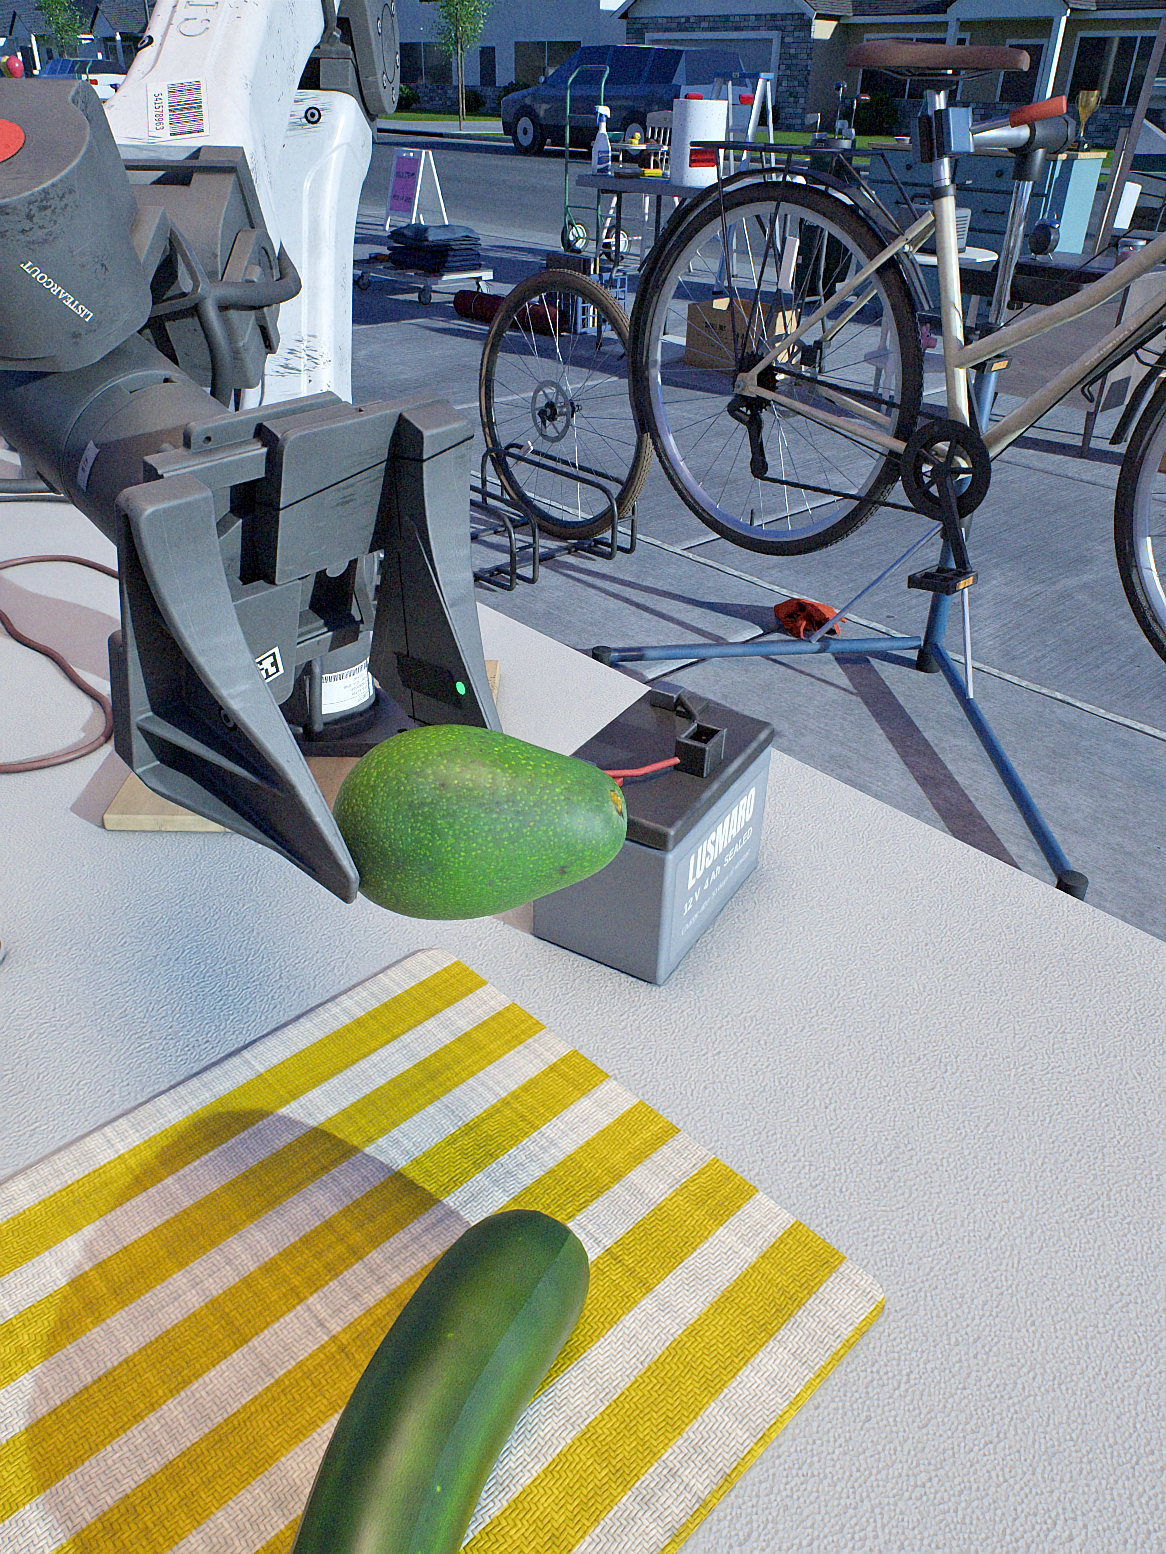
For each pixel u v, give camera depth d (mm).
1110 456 4028
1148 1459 341
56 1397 348
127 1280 382
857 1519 325
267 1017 492
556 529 3151
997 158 5560
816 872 593
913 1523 324
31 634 820
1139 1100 463
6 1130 437
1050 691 2424
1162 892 1820
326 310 576
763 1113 453
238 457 307
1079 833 1961
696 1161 430
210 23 444
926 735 2247
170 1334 366
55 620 842
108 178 320
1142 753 2206
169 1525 318
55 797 637
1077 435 4268
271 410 315
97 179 309
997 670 2507
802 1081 468
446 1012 496
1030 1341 372
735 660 2521
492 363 3164
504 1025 490
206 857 592
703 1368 361
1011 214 2036
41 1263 387
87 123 308
